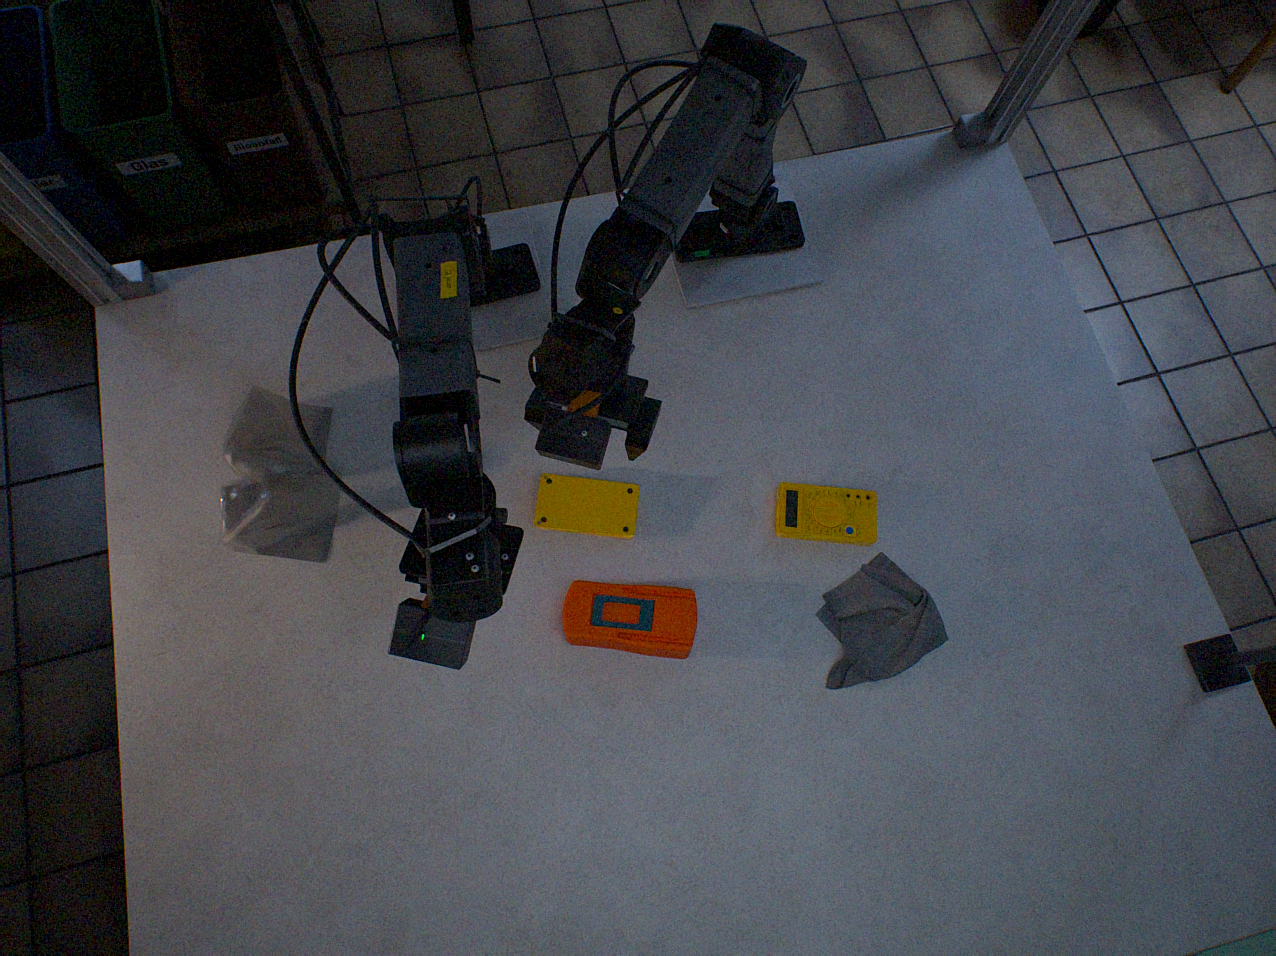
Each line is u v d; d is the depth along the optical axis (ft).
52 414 6.588
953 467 3.910
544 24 8.021
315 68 7.061
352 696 3.473
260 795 3.340
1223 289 7.424
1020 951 3.287
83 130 5.590
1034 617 3.704
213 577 3.600
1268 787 3.523
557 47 7.941
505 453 3.834
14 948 5.452
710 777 3.435
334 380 3.909
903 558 3.762
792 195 4.309
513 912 3.250
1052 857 3.399
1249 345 7.258
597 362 2.784
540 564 3.680
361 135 7.533
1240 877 3.408
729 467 3.861
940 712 3.558
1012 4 8.356
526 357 3.989
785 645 3.617
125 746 3.376
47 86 5.694
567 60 7.898
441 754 3.417
